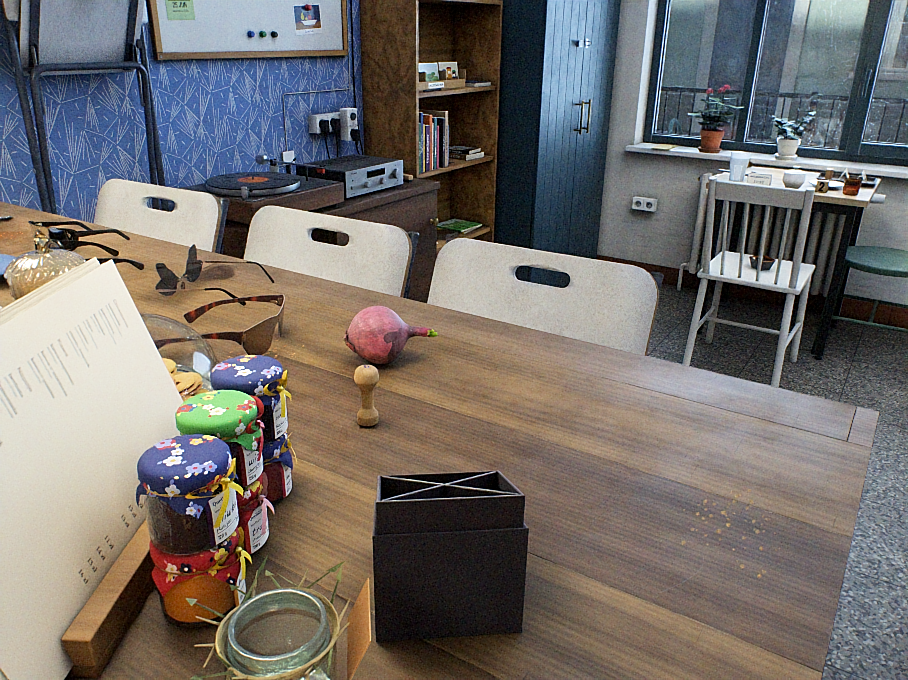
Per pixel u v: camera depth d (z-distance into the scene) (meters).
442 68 3.288
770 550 0.589
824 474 0.693
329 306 1.093
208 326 1.012
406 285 1.389
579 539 0.599
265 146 2.729
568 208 3.989
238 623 0.508
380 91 3.059
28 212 1.610
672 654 0.489
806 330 3.699
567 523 0.618
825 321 3.290
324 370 0.888
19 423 0.469
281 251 1.522
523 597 0.492
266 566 0.563
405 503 0.458
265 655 0.483
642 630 0.508
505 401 0.820
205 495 0.469
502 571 0.482
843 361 3.352
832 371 3.249
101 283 0.593
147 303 1.093
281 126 2.774
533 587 0.546
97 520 0.516
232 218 2.248
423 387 0.849
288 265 1.513
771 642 0.500
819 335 3.323
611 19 3.915
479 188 3.727
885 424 2.811
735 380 0.879
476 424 0.771
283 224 1.522
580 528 0.612
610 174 4.327
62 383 0.518
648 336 1.156
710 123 3.933
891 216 3.619
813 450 0.733
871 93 3.606
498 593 0.489
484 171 3.680
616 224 4.406
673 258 4.283
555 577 0.556
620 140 4.231
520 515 0.470
